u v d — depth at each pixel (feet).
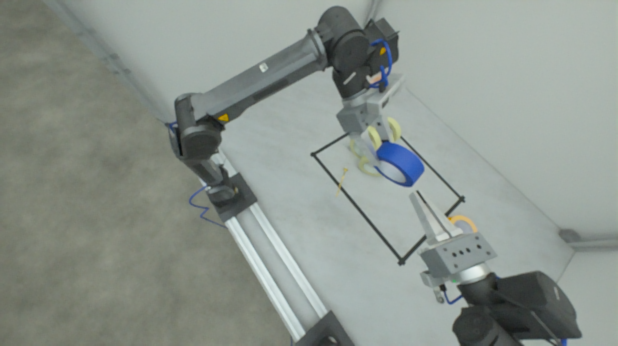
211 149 1.150
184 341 3.609
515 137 2.560
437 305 2.175
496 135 2.720
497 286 0.976
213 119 1.055
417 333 2.055
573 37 1.810
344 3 2.770
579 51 1.824
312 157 2.733
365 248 2.335
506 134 2.621
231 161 2.593
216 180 1.646
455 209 2.643
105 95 5.452
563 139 2.213
